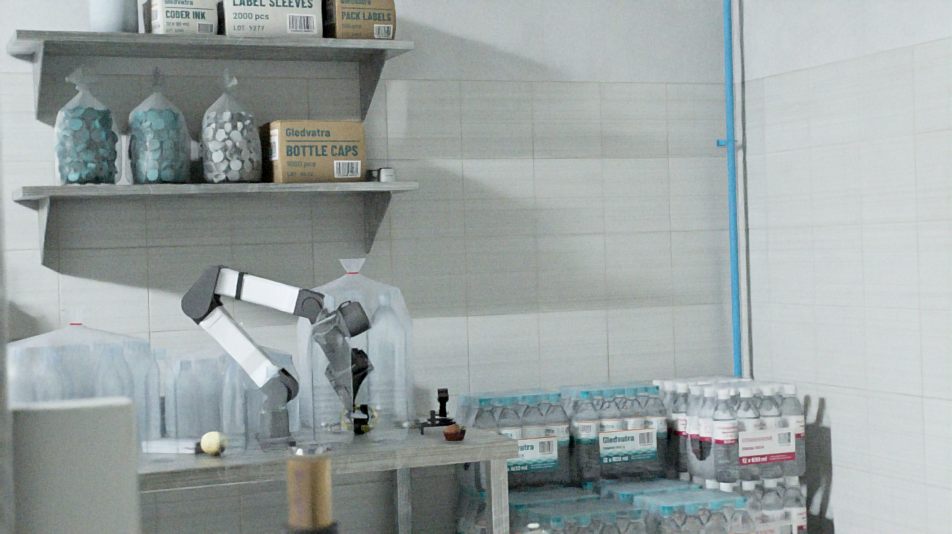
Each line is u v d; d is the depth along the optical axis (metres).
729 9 4.090
